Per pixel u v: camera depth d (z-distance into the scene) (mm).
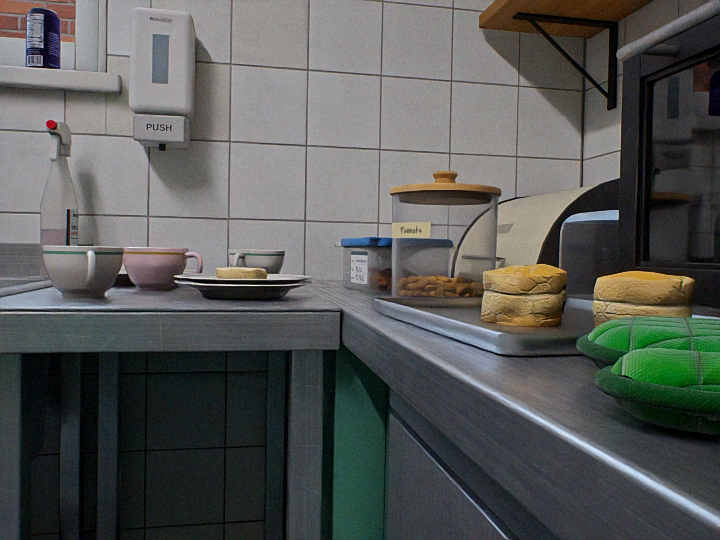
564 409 237
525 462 236
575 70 1365
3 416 616
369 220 1285
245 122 1231
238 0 1223
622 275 416
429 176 1308
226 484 1243
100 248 690
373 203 1286
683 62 532
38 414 995
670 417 201
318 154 1261
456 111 1315
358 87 1273
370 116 1279
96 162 1180
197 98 1213
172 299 707
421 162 1304
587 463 195
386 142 1287
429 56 1300
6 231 1153
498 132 1334
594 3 1157
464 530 374
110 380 1129
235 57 1224
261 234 1243
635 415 213
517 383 283
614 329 289
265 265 930
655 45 505
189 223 1216
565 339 360
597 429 211
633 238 589
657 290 401
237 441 1245
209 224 1223
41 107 1159
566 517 207
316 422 677
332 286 1030
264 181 1242
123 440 1203
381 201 1289
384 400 702
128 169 1191
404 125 1294
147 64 1102
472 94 1321
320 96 1259
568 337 361
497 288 487
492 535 333
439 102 1307
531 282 476
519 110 1342
